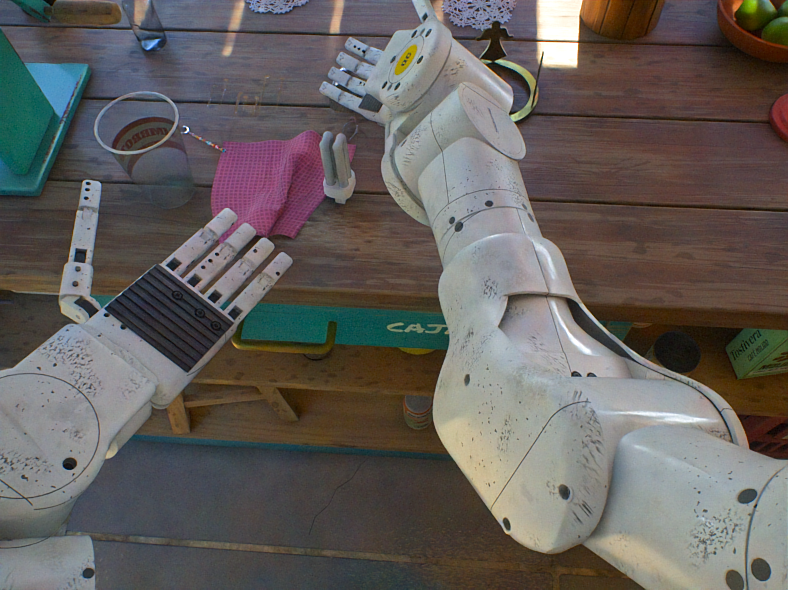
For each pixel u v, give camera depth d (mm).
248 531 1473
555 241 754
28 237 774
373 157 821
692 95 860
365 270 741
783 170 796
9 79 756
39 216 789
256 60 910
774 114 828
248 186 802
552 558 1429
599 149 819
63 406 363
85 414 367
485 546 1446
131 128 748
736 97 856
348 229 769
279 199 781
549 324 410
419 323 817
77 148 840
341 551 1451
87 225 497
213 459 1553
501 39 922
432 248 754
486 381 367
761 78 872
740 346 1107
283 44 925
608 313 731
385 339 865
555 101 860
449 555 1438
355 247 757
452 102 500
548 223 767
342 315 813
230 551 1453
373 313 802
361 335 860
